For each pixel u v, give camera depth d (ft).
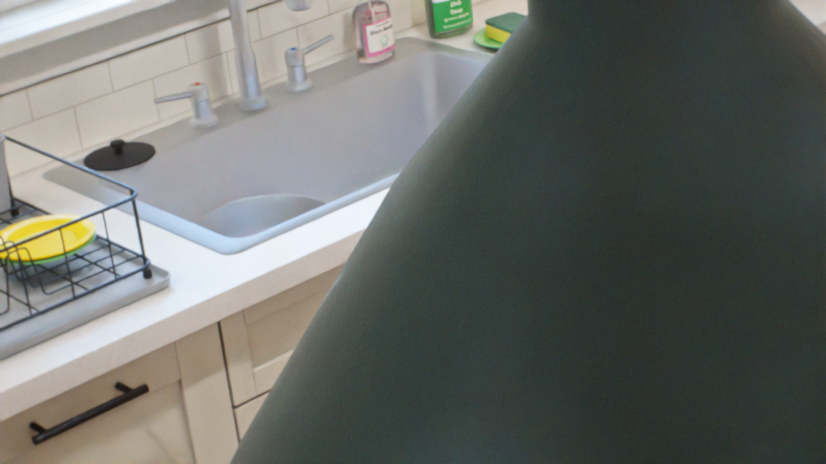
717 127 1.296
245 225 9.609
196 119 9.730
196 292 7.847
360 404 1.380
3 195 8.592
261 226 9.629
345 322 1.446
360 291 1.442
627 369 1.257
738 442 1.238
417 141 10.625
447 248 1.355
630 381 1.255
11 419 7.381
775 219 1.278
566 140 1.320
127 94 9.743
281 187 10.029
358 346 1.409
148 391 7.631
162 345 7.676
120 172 9.305
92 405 7.632
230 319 8.015
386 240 1.432
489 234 1.331
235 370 8.105
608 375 1.260
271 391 1.621
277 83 10.289
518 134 1.348
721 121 1.298
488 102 1.393
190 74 9.984
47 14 9.343
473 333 1.314
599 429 1.256
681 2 1.304
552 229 1.302
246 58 9.809
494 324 1.304
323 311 1.524
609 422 1.254
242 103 9.904
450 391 1.316
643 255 1.273
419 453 1.322
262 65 10.298
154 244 8.377
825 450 1.241
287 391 1.516
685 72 1.309
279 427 1.492
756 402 1.243
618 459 1.248
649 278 1.267
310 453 1.420
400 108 10.477
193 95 9.672
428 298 1.353
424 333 1.346
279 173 9.997
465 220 1.353
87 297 7.893
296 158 10.052
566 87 1.334
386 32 10.360
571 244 1.292
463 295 1.328
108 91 9.659
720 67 1.312
